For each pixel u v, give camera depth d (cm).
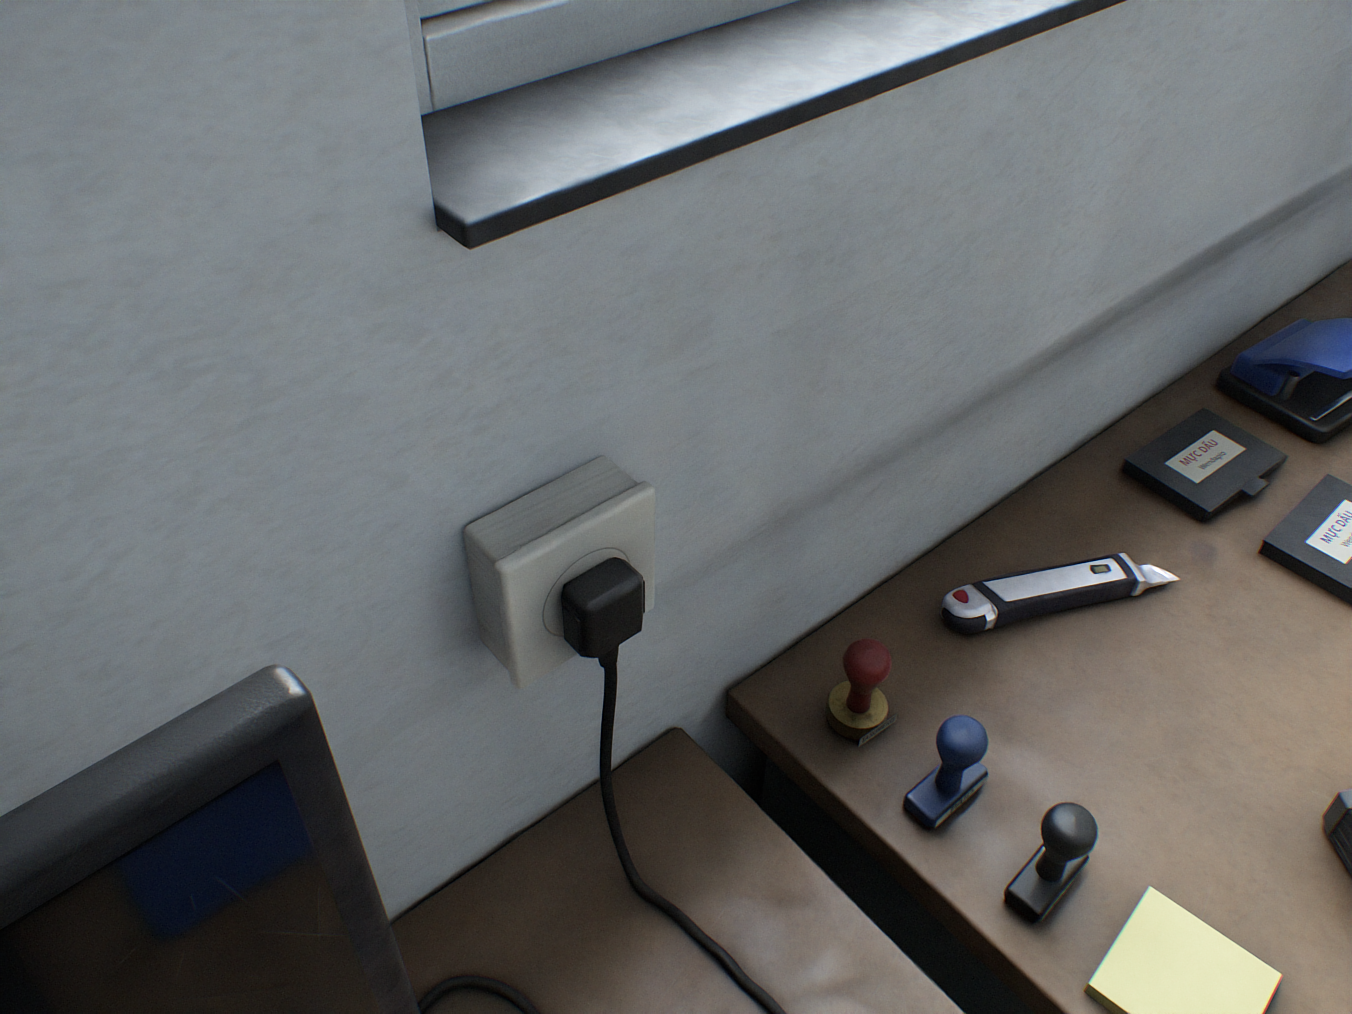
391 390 42.2
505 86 45.9
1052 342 79.7
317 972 28.2
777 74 47.3
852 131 51.8
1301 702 74.8
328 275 37.7
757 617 72.8
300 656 46.8
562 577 49.4
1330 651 78.1
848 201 54.6
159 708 43.2
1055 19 54.2
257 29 31.7
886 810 68.2
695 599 66.1
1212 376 101.3
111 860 21.2
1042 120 62.4
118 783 21.1
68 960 21.7
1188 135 75.8
